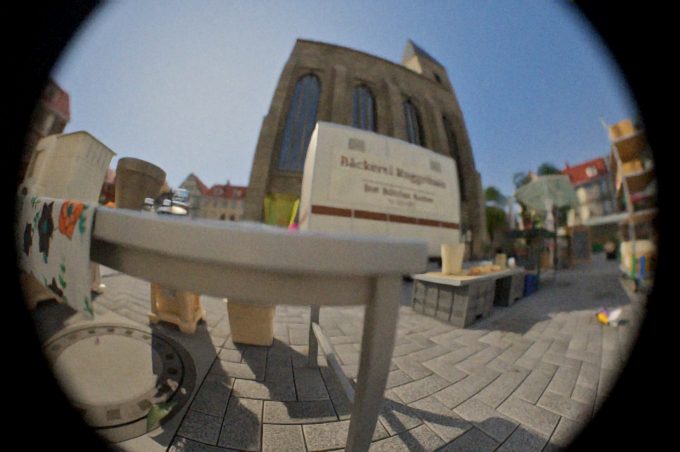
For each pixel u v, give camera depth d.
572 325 0.426
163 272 0.170
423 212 3.450
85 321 0.252
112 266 0.140
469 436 0.189
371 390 0.197
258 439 0.230
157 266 0.168
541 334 0.541
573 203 3.426
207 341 0.672
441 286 1.267
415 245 0.212
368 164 3.259
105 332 0.303
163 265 0.171
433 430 0.259
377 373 0.203
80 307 0.074
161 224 0.144
